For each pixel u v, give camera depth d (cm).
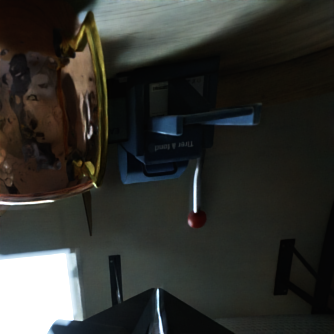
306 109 82.5
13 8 15.0
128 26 23.0
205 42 33.4
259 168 87.3
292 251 95.4
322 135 84.7
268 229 93.4
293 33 42.1
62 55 15.6
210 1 21.2
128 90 50.8
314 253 96.0
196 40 31.6
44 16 15.3
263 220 92.4
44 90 15.4
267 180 88.4
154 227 93.1
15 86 15.2
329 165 87.3
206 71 44.1
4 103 15.5
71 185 18.4
